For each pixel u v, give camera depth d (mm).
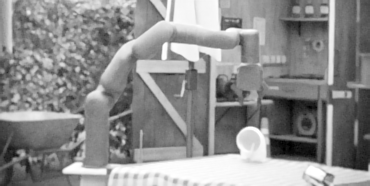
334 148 7238
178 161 3880
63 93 8625
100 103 3823
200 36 3761
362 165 7784
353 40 7747
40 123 7508
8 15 6480
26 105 8311
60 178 8381
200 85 8860
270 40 10622
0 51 6367
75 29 8916
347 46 7578
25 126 7407
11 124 7389
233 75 10136
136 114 8471
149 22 8569
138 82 8490
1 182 7516
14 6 8230
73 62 8785
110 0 21542
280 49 10758
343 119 7474
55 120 7623
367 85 5470
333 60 7202
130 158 9308
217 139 9929
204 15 6072
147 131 8530
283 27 10804
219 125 9956
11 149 7826
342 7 7428
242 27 10217
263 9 10534
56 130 7678
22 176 8424
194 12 6043
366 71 5518
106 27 9233
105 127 3843
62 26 8907
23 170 8813
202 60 8855
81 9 8894
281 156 10495
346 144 7567
